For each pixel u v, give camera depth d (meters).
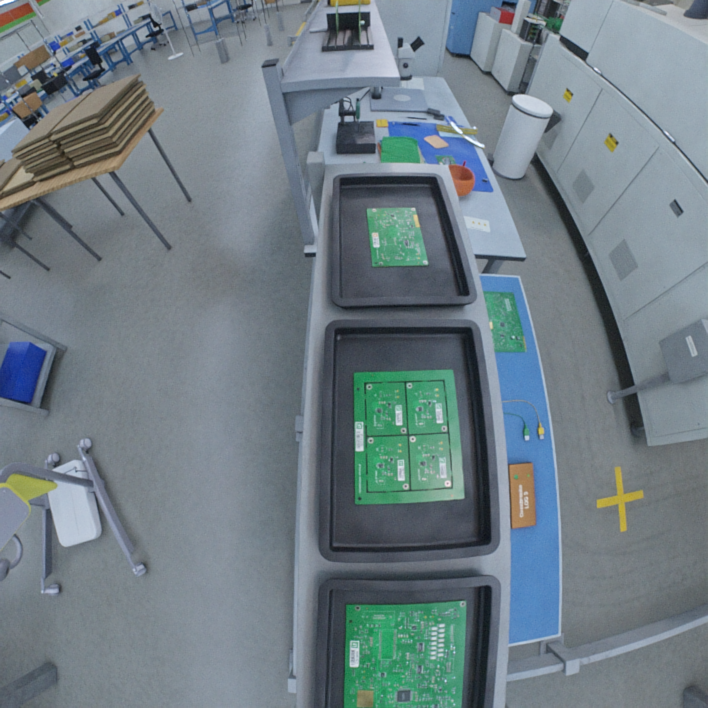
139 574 1.248
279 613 1.223
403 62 1.123
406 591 0.256
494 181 1.046
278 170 2.490
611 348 1.660
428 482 0.299
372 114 1.287
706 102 0.711
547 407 0.705
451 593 0.251
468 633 0.231
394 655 0.227
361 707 0.203
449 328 0.351
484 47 3.114
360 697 0.208
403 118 1.261
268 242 2.133
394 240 0.424
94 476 1.449
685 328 0.975
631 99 1.109
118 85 1.294
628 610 1.032
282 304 1.914
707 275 0.885
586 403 1.539
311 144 0.967
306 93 0.502
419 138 1.175
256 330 1.853
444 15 1.174
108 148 1.347
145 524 1.413
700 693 0.698
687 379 0.984
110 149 1.350
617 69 1.129
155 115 1.576
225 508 1.451
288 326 1.850
